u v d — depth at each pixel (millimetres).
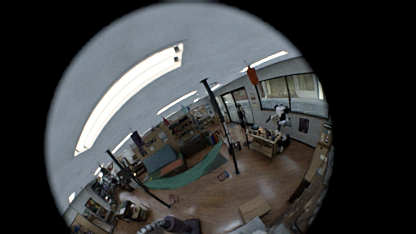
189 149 4098
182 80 757
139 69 278
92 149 581
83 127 247
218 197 1786
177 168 3307
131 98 494
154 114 1762
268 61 646
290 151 1262
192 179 1657
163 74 450
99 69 105
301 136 1002
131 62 192
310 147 722
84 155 468
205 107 6487
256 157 2027
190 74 683
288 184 857
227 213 1324
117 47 83
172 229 841
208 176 2584
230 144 1644
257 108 2423
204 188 2261
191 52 318
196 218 1557
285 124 1496
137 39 100
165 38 152
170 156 3877
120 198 4125
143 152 4260
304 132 862
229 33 162
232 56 479
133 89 435
